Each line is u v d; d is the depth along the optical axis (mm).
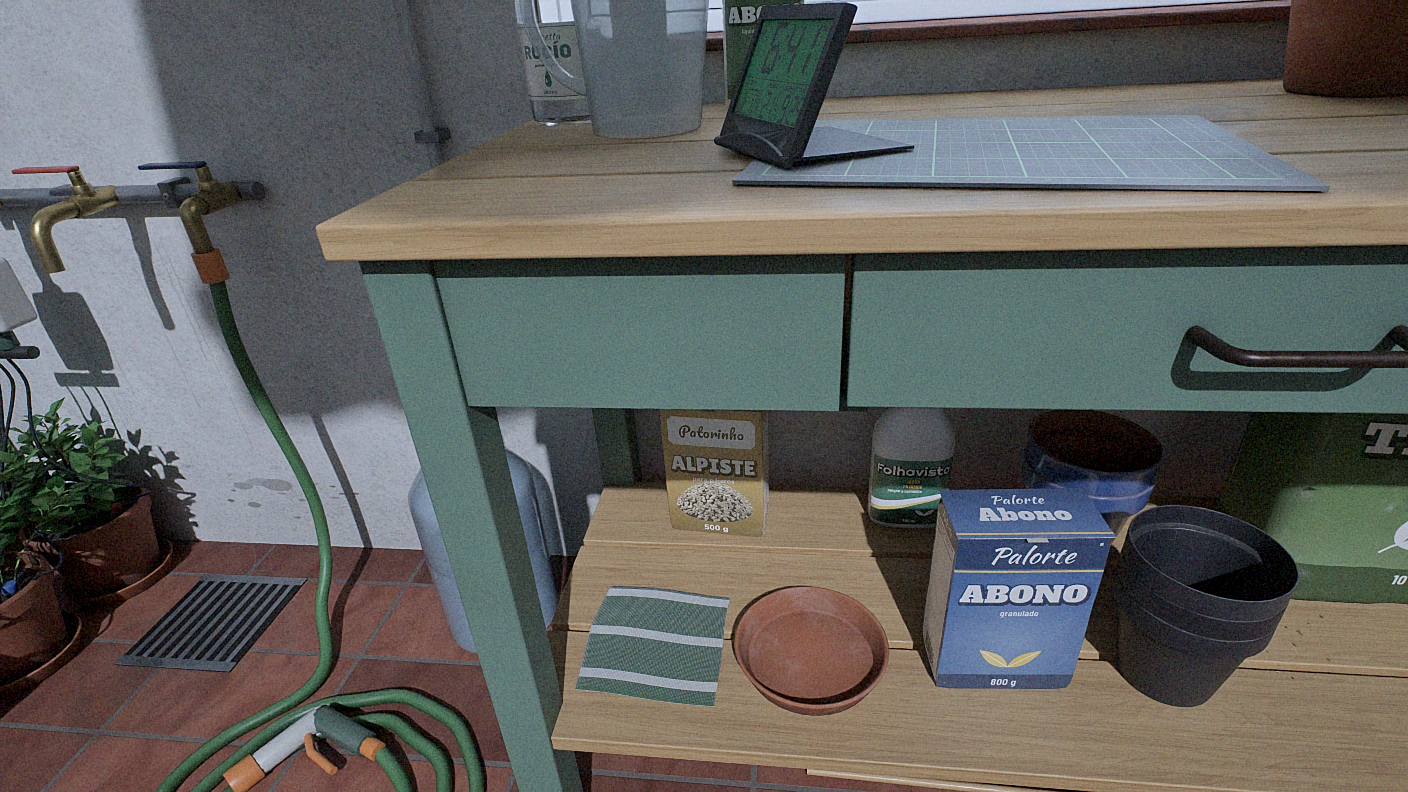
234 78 841
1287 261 368
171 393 1090
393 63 811
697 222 377
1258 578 616
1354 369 392
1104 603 752
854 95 771
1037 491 628
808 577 809
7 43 853
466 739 860
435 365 459
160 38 829
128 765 873
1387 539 688
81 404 1122
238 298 991
